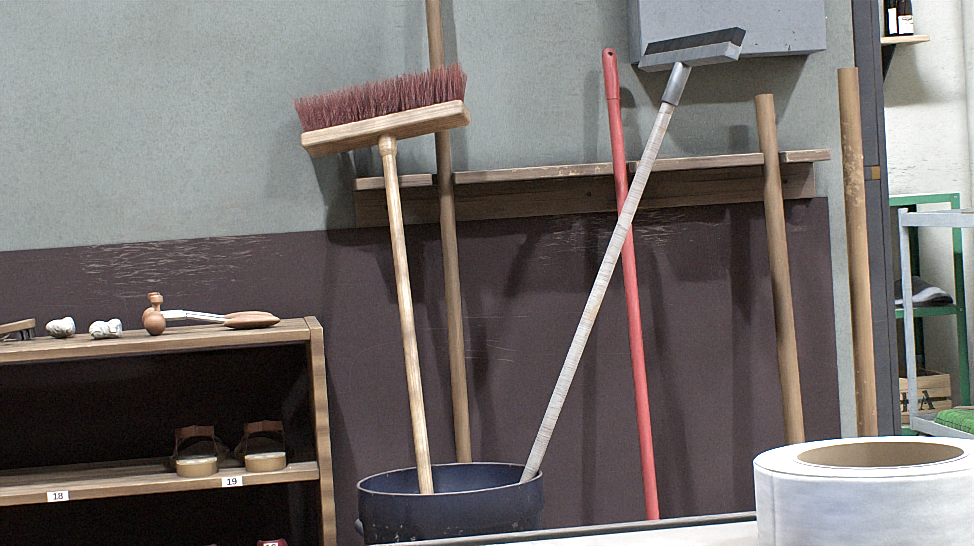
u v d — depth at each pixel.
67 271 3.334
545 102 3.444
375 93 3.283
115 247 3.344
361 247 3.404
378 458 3.421
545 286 3.452
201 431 3.082
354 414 3.413
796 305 3.519
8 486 3.092
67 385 3.341
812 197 3.501
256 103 3.373
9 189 3.319
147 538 3.370
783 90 3.505
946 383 6.434
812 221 3.517
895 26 6.697
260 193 3.379
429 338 3.427
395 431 3.424
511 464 3.091
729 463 3.512
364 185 3.280
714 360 3.501
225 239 3.370
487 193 3.416
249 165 3.375
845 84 2.990
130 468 3.215
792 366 3.369
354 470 3.416
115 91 3.338
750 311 3.507
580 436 3.471
